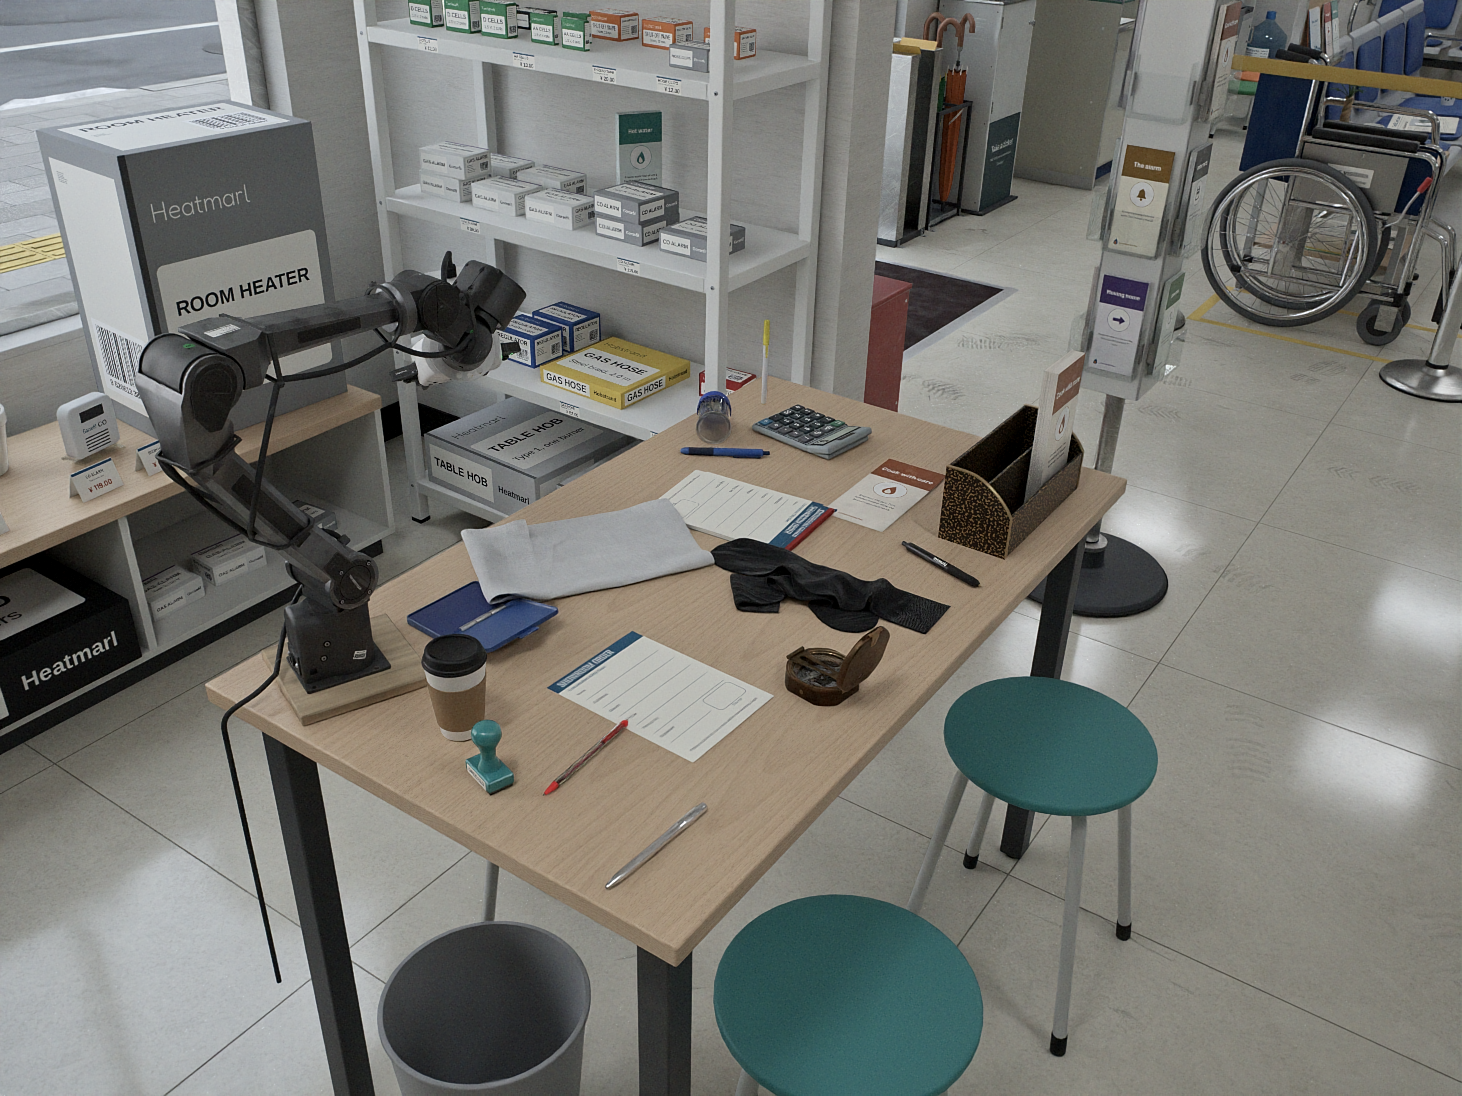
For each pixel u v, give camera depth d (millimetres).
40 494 2496
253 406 2774
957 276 5129
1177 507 3497
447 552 1712
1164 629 2975
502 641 1483
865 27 2504
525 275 3250
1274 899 2247
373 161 2846
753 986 1483
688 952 1161
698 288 2479
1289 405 4122
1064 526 1826
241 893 2185
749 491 1869
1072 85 6192
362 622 1427
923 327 4615
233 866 2239
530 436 3177
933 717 2663
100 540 2569
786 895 2220
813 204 2644
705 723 1413
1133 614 3027
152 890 2185
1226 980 2089
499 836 1253
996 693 1985
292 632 1405
